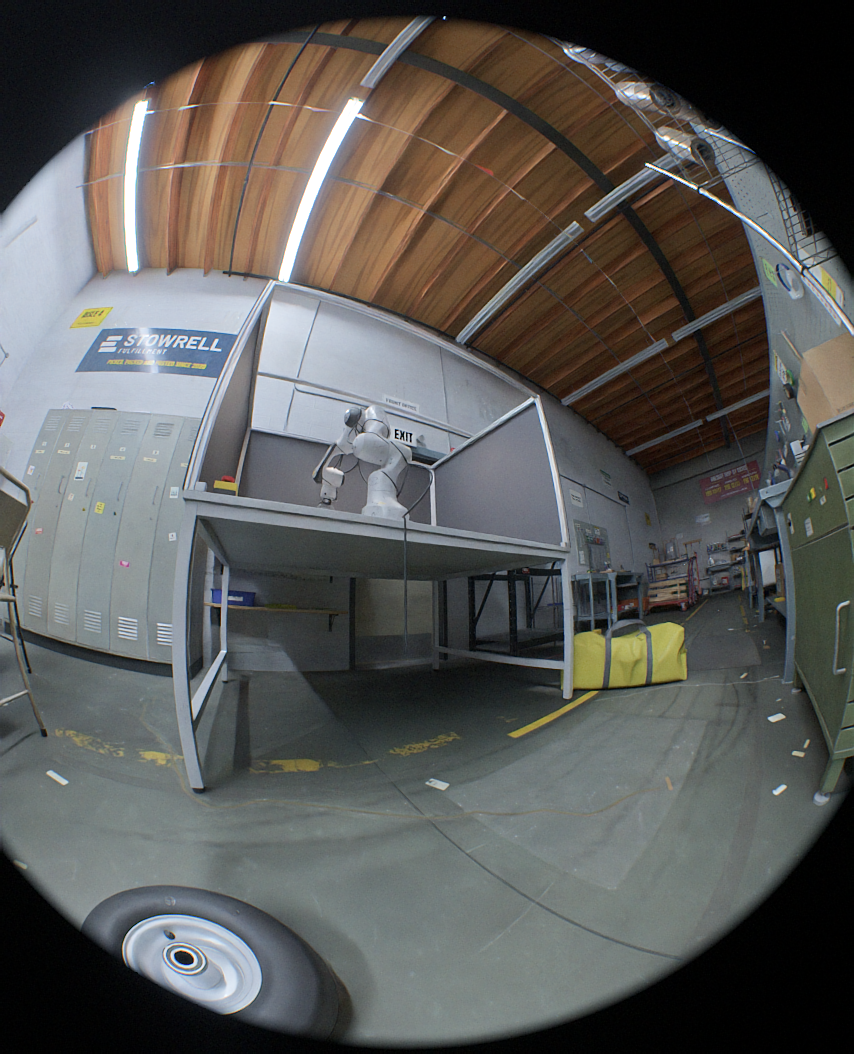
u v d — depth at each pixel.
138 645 1.237
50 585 0.932
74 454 1.151
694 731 0.522
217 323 2.318
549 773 0.627
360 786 0.646
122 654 1.160
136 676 1.131
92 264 1.149
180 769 0.508
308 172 1.283
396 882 0.277
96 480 1.251
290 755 0.787
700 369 3.382
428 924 0.167
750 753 0.238
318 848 0.360
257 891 0.192
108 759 0.370
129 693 0.878
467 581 3.085
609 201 1.117
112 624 1.168
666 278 1.849
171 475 1.564
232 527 0.899
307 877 0.265
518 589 3.435
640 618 4.125
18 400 0.914
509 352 4.159
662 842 0.186
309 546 1.207
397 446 1.130
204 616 1.858
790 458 0.490
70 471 1.126
